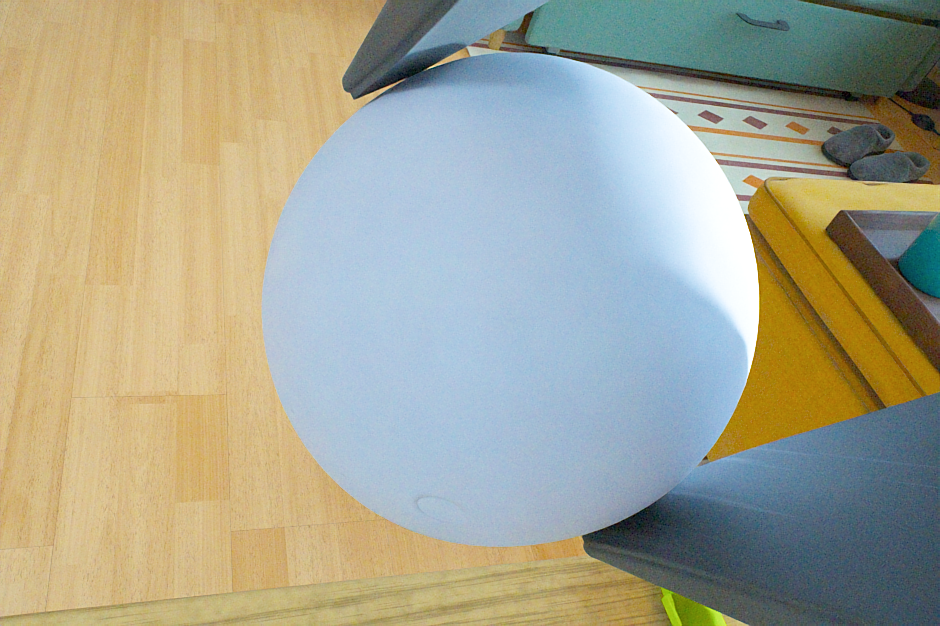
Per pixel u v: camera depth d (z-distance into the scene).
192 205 1.332
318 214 0.088
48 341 1.080
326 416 0.088
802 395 1.005
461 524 0.090
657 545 0.098
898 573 0.077
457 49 0.101
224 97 1.559
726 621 0.234
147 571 0.911
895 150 2.249
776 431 1.047
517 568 0.227
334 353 0.084
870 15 2.117
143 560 0.918
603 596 0.228
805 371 1.001
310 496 1.031
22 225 1.203
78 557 0.901
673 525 0.101
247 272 1.265
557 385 0.078
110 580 0.893
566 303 0.077
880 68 2.246
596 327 0.078
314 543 0.989
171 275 1.217
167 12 1.708
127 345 1.110
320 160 0.094
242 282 1.247
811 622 0.079
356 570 0.981
